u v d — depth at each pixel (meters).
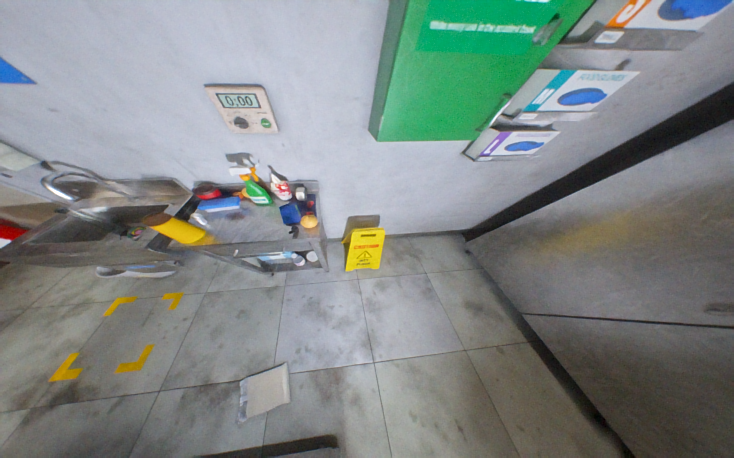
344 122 0.508
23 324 1.002
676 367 0.532
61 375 0.846
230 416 0.761
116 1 0.281
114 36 0.315
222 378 0.850
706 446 0.498
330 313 1.078
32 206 0.723
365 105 0.468
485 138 0.565
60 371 0.857
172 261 1.243
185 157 0.569
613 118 0.581
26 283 1.179
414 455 0.695
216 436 0.720
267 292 1.167
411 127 0.426
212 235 0.561
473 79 0.340
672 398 0.544
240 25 0.317
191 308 1.083
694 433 0.514
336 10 0.311
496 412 0.785
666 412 0.556
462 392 0.831
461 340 0.987
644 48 0.346
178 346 0.941
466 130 0.448
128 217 0.717
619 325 0.633
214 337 0.974
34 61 0.335
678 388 0.532
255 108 0.426
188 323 1.022
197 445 0.703
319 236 0.568
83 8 0.284
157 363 0.887
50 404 0.776
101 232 0.684
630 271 0.598
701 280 0.483
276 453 0.692
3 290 1.142
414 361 0.913
